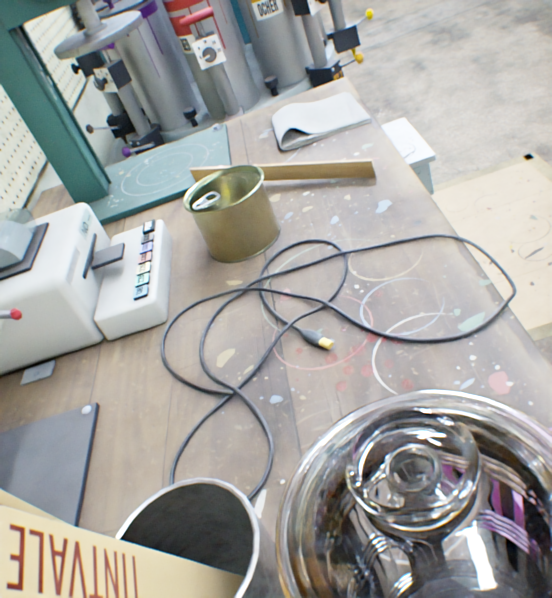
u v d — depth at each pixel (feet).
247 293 2.195
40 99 2.907
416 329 1.767
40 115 2.955
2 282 2.167
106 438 1.852
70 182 3.192
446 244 2.027
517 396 1.475
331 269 2.136
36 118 2.962
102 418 1.930
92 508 1.654
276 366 1.845
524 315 5.521
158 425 1.819
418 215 2.213
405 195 2.348
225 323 2.100
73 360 2.238
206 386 1.882
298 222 2.461
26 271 2.167
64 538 0.651
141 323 2.202
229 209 2.223
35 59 2.916
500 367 1.560
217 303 2.210
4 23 2.669
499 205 6.932
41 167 3.956
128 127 4.946
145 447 1.766
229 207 2.201
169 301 2.329
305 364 1.810
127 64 4.118
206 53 3.601
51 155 3.088
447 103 9.419
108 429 1.881
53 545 0.630
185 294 2.329
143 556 0.794
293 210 2.551
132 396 1.965
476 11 12.198
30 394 2.163
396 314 1.845
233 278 2.303
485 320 1.680
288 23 4.031
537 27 10.534
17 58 2.781
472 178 7.548
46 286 2.064
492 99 9.016
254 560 0.913
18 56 2.776
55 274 2.078
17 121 3.828
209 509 1.124
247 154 3.172
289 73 4.219
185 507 1.112
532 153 7.529
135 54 4.035
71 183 3.196
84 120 5.262
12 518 0.587
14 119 3.794
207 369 1.922
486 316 1.714
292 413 1.677
